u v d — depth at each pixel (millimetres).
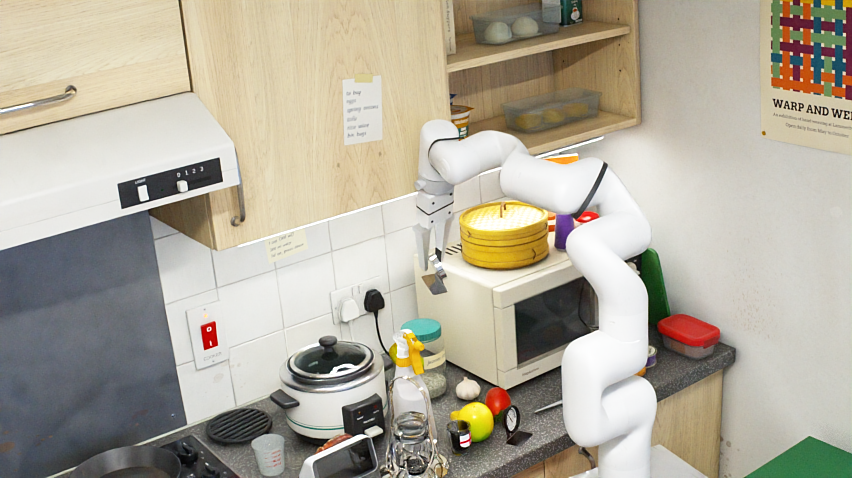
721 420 2703
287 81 2022
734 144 2435
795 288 2401
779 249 2409
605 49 2658
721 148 2470
